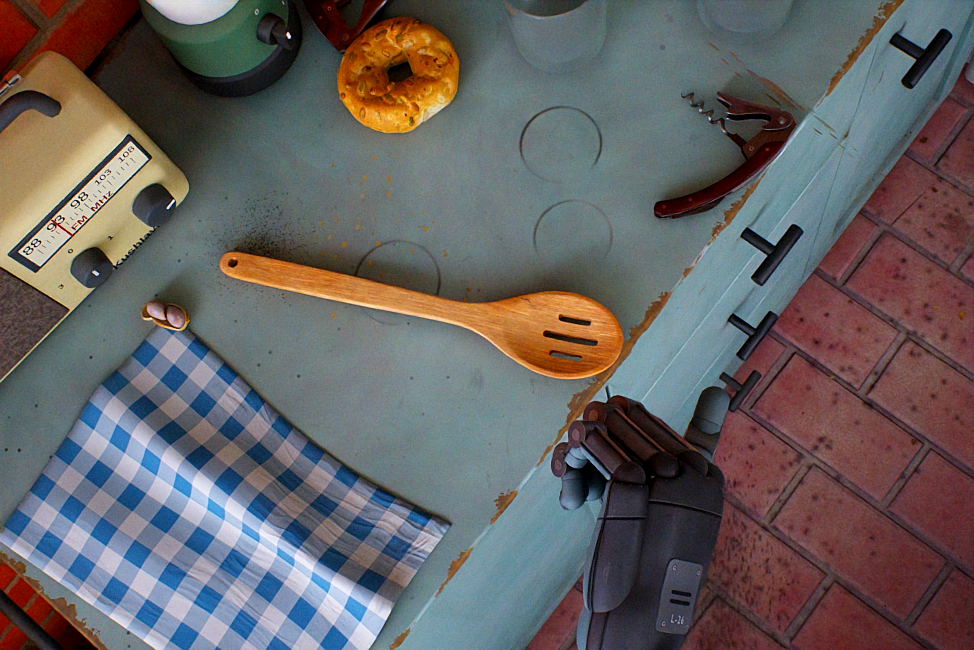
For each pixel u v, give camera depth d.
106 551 0.879
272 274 0.914
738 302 1.275
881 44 1.040
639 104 0.924
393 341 0.900
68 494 0.895
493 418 0.876
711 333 1.252
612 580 0.694
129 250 0.923
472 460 0.870
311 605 0.855
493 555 1.055
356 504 0.870
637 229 0.899
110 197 0.859
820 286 1.750
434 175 0.929
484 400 0.880
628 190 0.907
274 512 0.854
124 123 0.827
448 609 1.036
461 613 1.099
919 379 1.699
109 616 0.872
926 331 1.715
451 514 0.862
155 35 0.990
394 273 0.913
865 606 1.633
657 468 0.710
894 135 1.573
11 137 0.827
